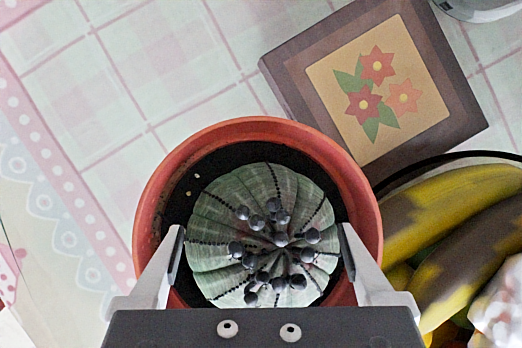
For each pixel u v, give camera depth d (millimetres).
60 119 494
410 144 419
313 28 400
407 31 404
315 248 193
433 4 494
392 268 366
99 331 532
